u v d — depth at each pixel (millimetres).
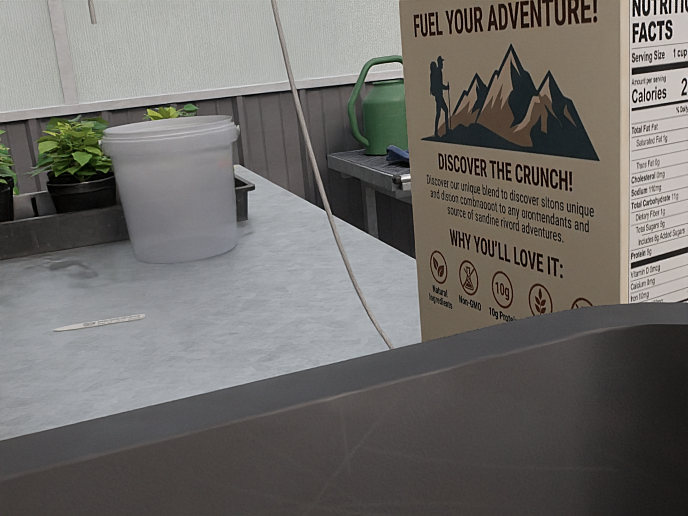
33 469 166
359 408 191
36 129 2573
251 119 2819
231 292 961
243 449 181
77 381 732
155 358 771
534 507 213
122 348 806
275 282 985
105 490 171
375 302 877
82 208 1271
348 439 191
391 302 872
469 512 206
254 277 1015
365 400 191
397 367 200
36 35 2556
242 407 185
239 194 1338
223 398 191
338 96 2907
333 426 189
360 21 2905
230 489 182
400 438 196
